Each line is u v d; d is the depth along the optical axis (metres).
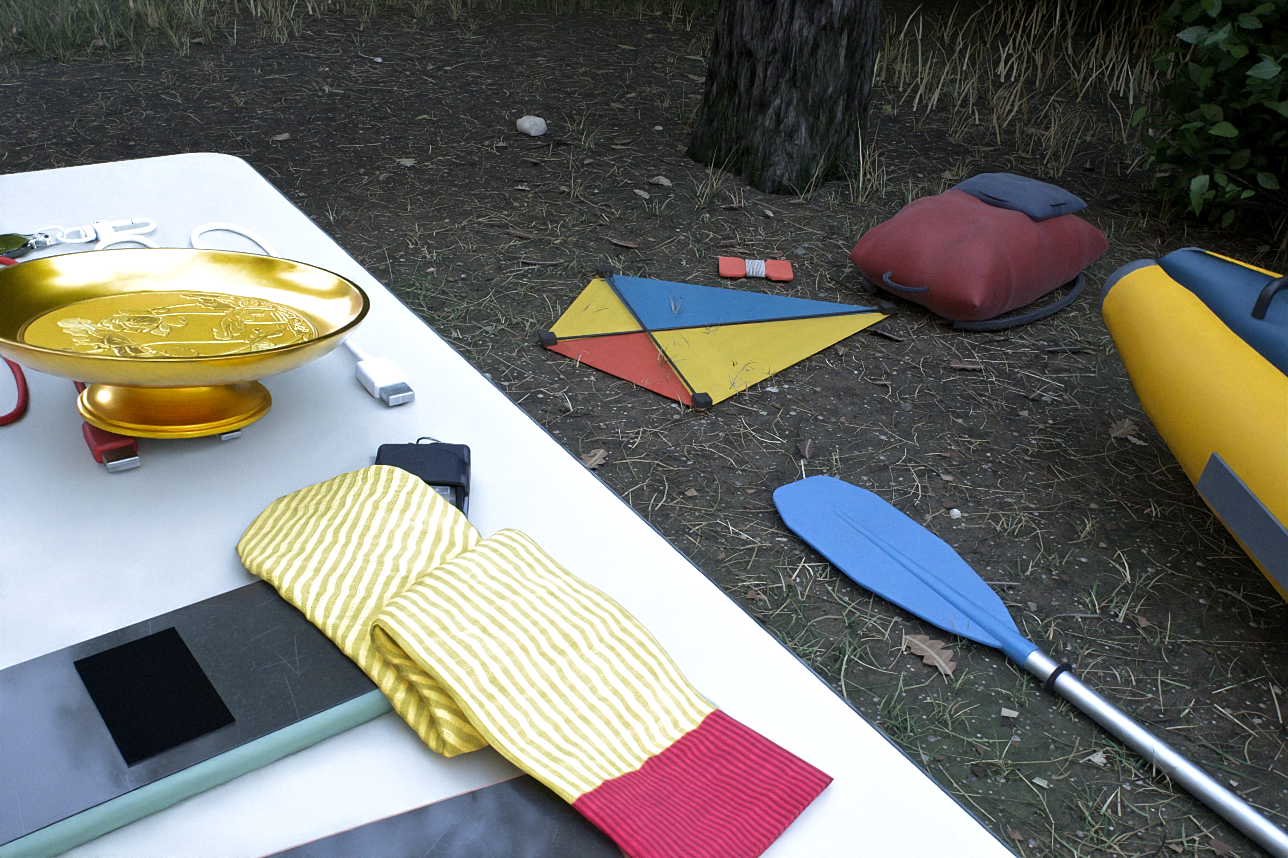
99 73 3.514
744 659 0.401
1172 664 1.513
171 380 0.430
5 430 0.495
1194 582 1.660
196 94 3.392
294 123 3.215
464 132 3.237
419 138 3.170
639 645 0.380
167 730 0.342
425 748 0.358
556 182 2.937
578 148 3.179
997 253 2.286
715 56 3.027
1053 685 1.438
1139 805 1.307
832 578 1.626
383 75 3.679
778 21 2.847
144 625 0.381
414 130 3.226
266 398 0.512
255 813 0.333
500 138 3.212
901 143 3.397
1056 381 2.165
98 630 0.394
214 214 0.714
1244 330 1.639
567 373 2.086
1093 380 2.186
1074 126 3.664
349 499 0.441
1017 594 1.618
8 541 0.432
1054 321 2.404
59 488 0.462
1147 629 1.571
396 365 0.564
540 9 4.658
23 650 0.384
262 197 0.743
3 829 0.310
